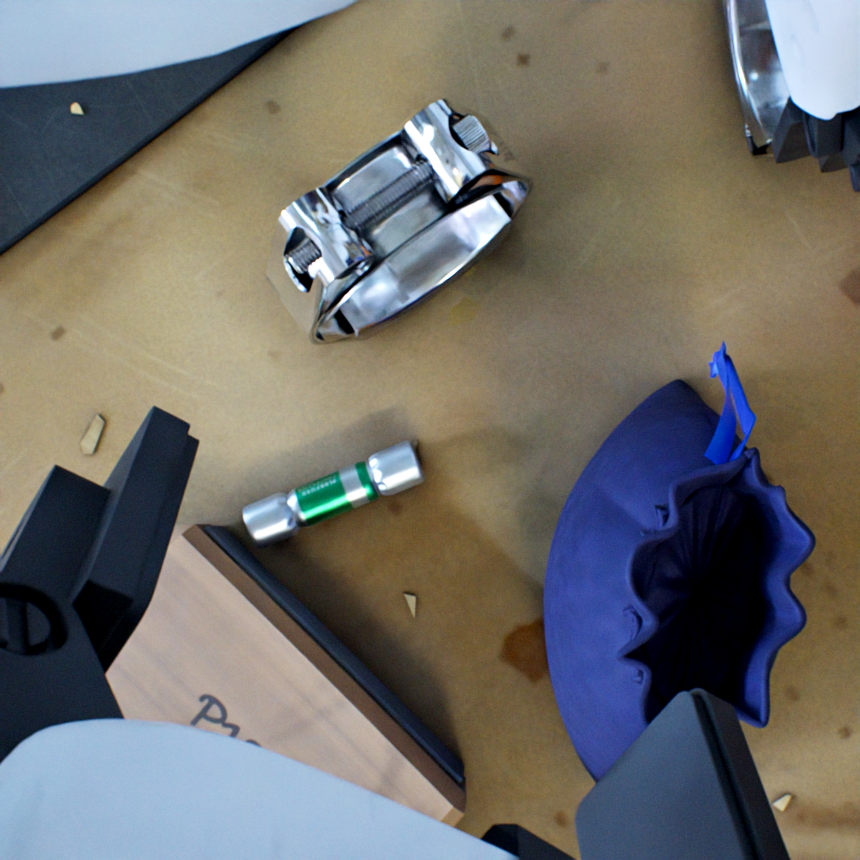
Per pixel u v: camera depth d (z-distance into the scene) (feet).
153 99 1.229
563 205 1.216
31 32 0.196
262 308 1.218
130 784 0.297
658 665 0.814
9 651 0.379
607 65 1.228
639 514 0.875
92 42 0.207
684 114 1.220
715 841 0.528
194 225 1.229
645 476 0.891
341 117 1.233
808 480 1.182
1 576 0.394
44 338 1.224
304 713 1.089
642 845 0.571
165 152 1.237
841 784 1.156
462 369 1.205
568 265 1.211
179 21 0.203
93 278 1.228
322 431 1.205
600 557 0.882
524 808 1.164
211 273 1.224
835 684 1.164
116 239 1.230
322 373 1.210
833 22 0.640
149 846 0.286
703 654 0.818
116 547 0.423
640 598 0.763
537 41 1.233
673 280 1.205
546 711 1.172
